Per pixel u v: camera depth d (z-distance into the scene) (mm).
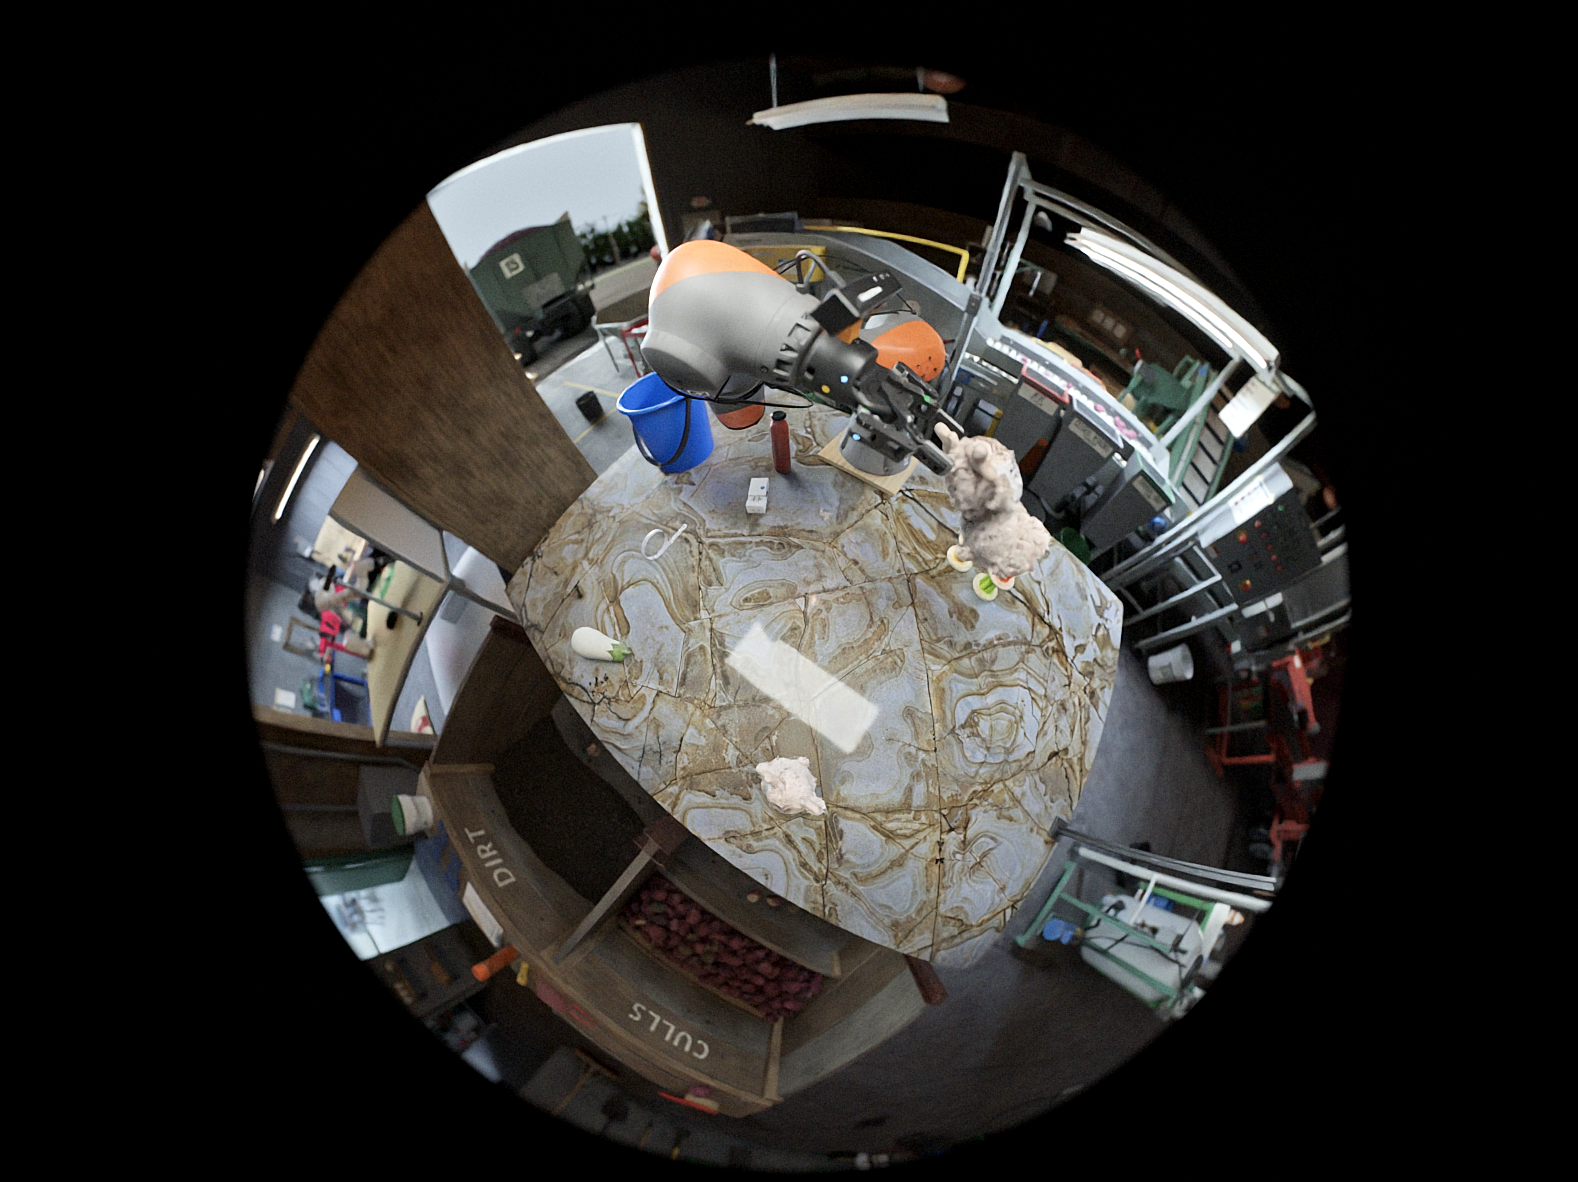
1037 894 979
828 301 127
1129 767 1180
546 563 753
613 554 750
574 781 1245
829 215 3398
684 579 715
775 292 160
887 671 630
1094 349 2898
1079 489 2043
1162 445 900
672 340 179
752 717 604
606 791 1282
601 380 2880
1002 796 517
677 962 803
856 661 640
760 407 511
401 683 664
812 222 2423
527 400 1034
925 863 479
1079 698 579
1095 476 1058
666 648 657
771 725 598
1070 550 1536
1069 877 914
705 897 1018
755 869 489
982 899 425
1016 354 1273
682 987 678
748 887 1146
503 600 1479
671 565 730
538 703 1319
